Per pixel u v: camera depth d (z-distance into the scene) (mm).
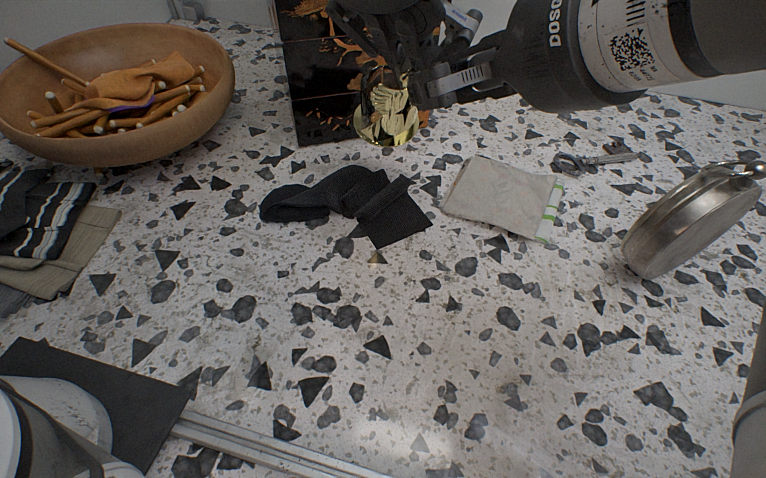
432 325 438
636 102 719
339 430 370
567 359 419
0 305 427
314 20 479
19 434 143
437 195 560
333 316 441
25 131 520
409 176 582
